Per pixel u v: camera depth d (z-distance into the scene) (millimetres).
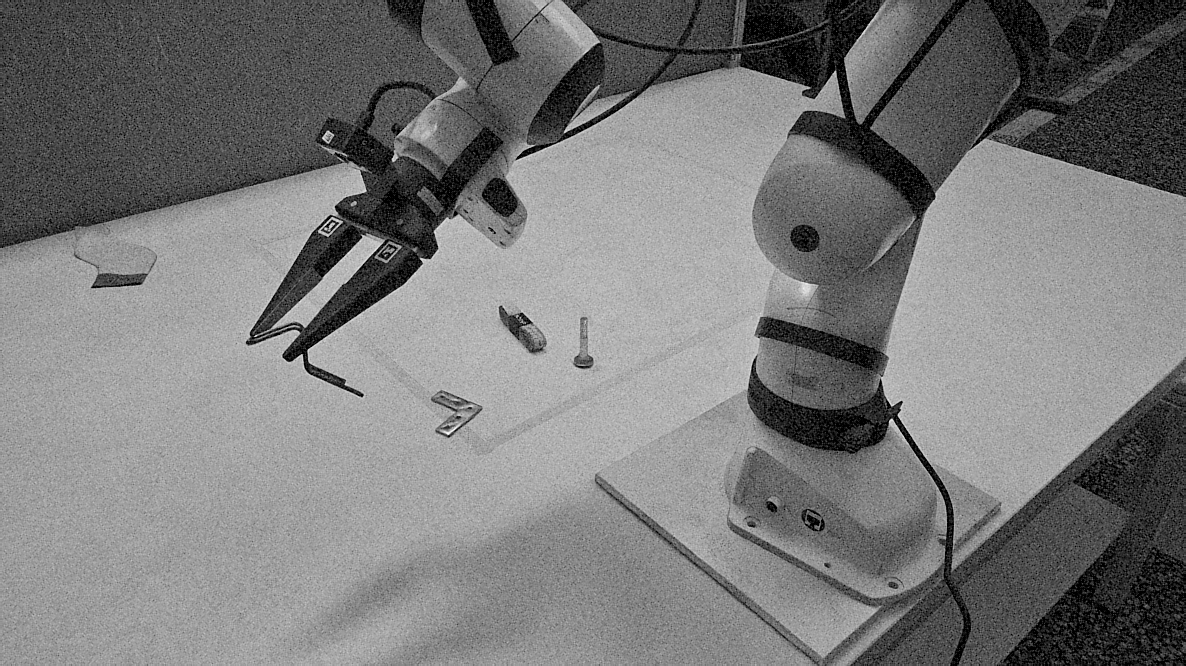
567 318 1156
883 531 741
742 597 756
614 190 1519
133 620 735
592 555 803
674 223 1409
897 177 582
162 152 1397
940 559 779
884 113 584
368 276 663
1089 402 1014
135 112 1348
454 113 706
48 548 802
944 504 851
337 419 968
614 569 789
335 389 1015
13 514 838
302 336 655
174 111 1385
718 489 865
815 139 601
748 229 1393
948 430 966
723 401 1005
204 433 944
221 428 952
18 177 1287
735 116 1863
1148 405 1121
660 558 801
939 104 577
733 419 960
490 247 1328
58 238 1332
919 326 1151
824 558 778
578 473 898
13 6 1199
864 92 592
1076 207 1483
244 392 1008
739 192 1519
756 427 797
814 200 584
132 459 907
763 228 618
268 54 1445
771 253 625
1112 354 1100
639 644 721
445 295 1203
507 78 645
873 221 583
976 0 543
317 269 711
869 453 761
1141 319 1174
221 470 894
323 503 856
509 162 738
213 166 1465
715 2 2076
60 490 867
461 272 1259
